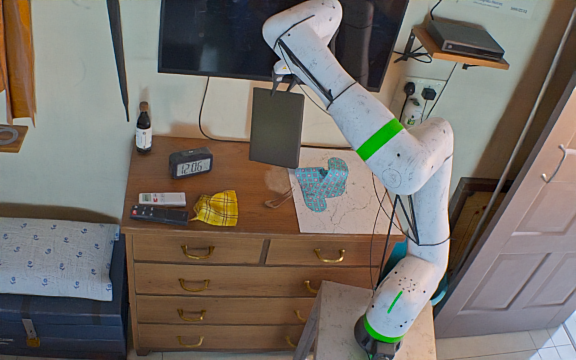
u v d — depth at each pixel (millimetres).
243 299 1739
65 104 1629
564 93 1434
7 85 1447
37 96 1591
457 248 2315
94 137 1734
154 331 1811
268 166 1735
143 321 1760
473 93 1829
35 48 1479
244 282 1676
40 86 1569
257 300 1754
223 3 1404
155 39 1529
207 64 1526
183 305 1721
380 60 1597
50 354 1806
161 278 1609
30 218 1943
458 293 2022
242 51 1514
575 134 1530
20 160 1749
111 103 1655
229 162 1712
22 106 1579
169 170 1603
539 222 1798
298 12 1199
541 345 2330
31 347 1759
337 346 1434
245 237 1492
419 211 1376
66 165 1796
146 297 1667
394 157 1125
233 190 1608
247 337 1910
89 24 1460
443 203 1352
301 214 1582
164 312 1736
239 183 1641
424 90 1764
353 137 1159
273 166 1740
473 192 2156
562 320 2385
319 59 1166
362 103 1145
